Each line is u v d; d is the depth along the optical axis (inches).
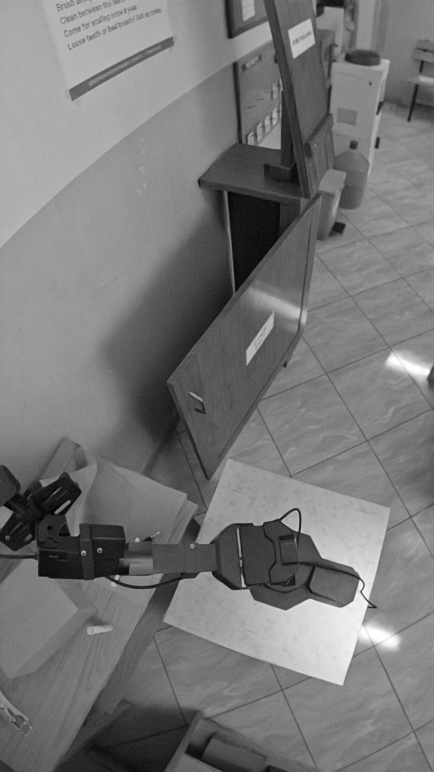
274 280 48.69
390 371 76.28
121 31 26.82
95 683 29.86
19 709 28.23
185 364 37.59
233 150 52.19
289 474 68.05
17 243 28.20
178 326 61.19
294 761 42.55
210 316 71.91
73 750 31.49
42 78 23.08
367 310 84.47
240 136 54.64
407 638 52.12
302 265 56.62
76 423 44.97
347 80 81.84
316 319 84.35
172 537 36.42
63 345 38.16
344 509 39.37
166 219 46.64
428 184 108.39
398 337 80.18
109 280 41.19
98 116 29.77
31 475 40.02
